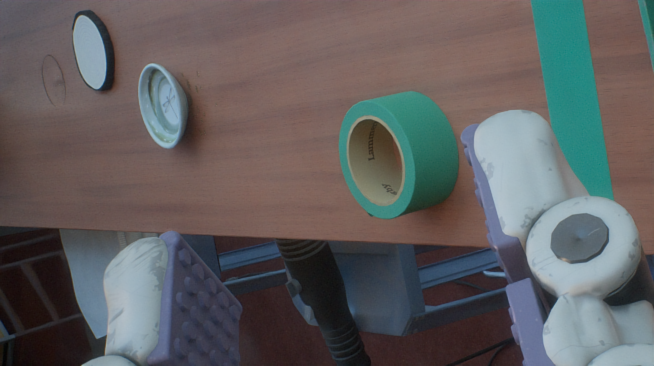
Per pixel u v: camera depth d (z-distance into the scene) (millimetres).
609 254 134
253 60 1054
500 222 144
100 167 1392
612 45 715
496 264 2027
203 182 1190
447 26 832
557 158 151
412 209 857
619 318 134
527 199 144
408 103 851
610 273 133
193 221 1230
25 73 1512
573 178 153
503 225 143
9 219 1707
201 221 1215
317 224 1036
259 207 1111
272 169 1074
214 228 1195
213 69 1116
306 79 993
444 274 1934
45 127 1503
